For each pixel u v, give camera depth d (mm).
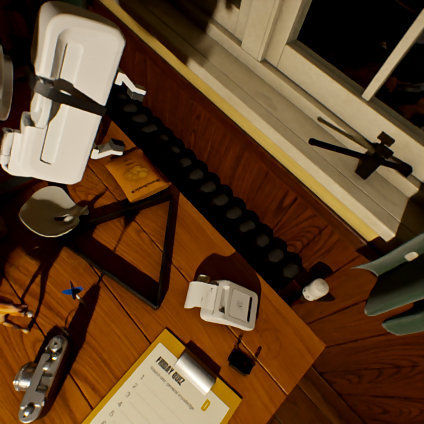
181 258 783
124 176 836
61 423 580
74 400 600
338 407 1298
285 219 877
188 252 795
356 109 640
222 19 768
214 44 785
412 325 559
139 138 1022
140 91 375
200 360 674
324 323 1029
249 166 866
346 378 1128
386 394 987
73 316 673
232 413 632
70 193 819
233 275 785
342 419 1331
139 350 663
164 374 644
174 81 889
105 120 964
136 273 744
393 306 561
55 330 653
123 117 1064
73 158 380
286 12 638
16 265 705
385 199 624
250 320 712
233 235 897
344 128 668
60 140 357
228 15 749
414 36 512
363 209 605
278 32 675
